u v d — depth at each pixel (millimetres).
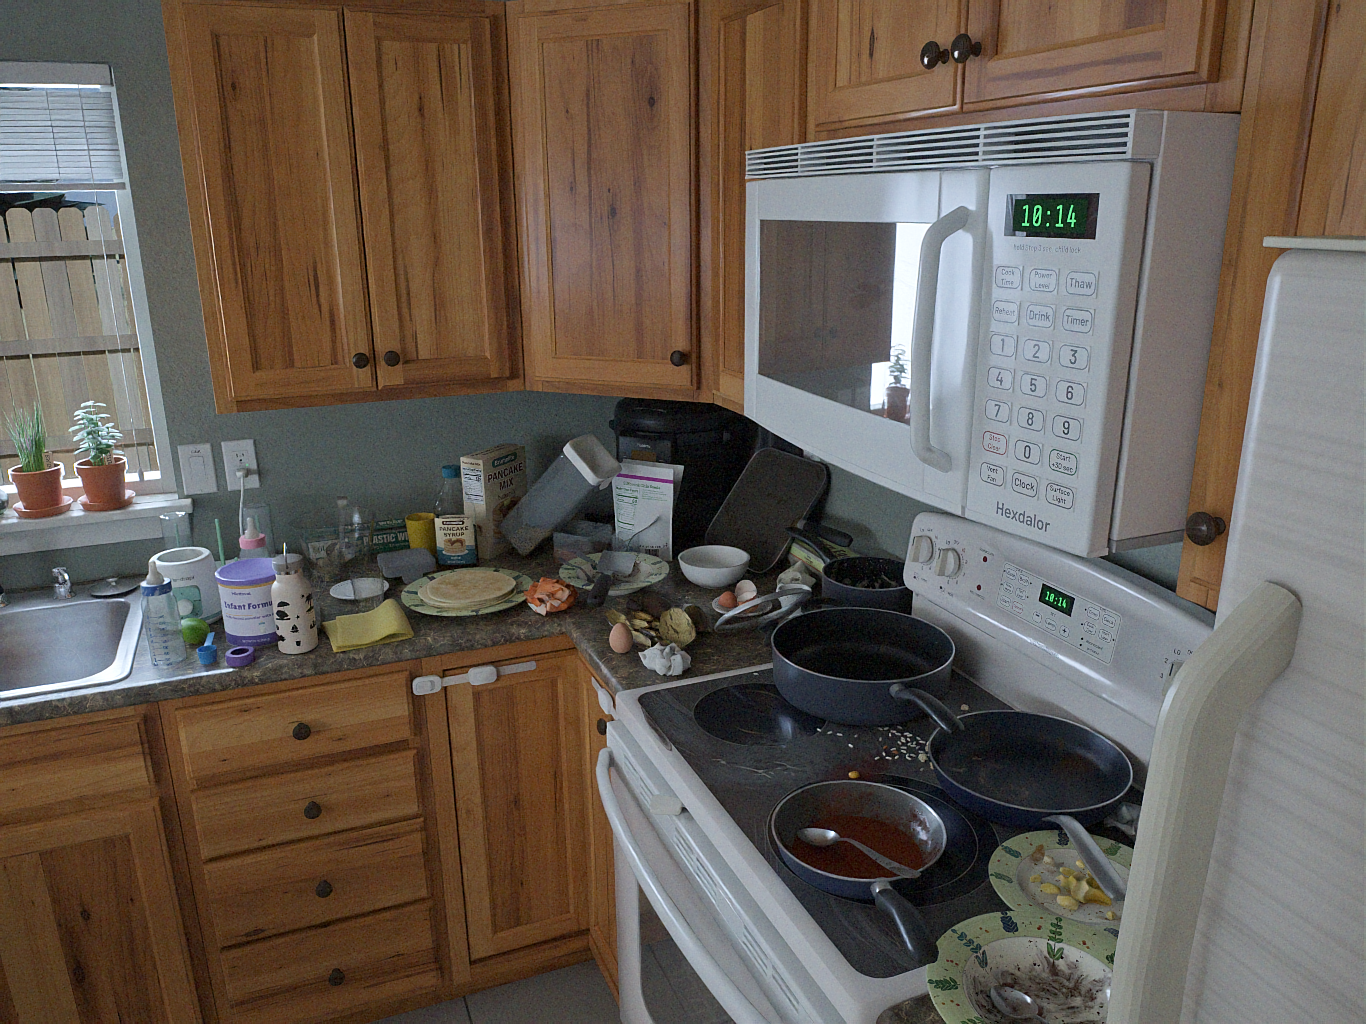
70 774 1734
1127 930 414
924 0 1252
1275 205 847
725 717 1596
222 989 1969
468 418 2468
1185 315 933
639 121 1918
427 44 1922
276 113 1856
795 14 1528
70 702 1698
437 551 2263
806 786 1404
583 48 1920
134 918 1851
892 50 1325
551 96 1971
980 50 1157
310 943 1993
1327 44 795
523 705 2063
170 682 1757
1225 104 901
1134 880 409
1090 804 1346
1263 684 388
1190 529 934
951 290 1086
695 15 1827
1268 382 387
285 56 1837
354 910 2011
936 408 1136
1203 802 394
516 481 2408
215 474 2277
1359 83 776
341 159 1913
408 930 2070
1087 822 1276
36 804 1725
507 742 2072
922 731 1548
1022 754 1471
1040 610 1520
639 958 1706
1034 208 963
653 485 2301
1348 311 354
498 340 2120
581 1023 2201
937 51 1195
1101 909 1136
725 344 1917
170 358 2182
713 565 2240
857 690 1525
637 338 2044
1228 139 896
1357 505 360
